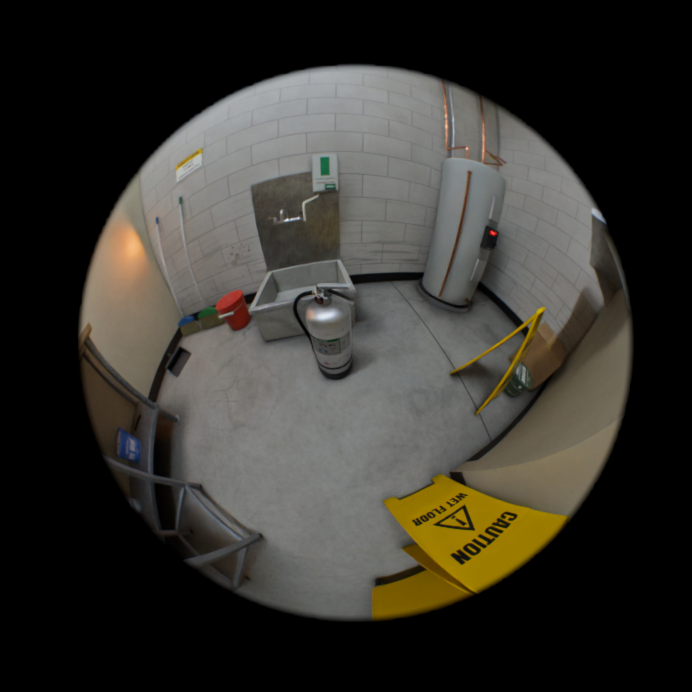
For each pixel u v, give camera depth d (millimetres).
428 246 1296
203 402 640
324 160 533
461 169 437
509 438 386
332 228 1031
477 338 1014
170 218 356
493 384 747
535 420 313
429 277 1240
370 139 473
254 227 839
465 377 798
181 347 849
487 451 427
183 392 649
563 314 529
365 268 1380
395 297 1328
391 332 1039
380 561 193
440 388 762
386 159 628
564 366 444
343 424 654
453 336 1023
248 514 299
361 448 581
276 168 540
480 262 861
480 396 706
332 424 652
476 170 371
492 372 806
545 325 635
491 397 544
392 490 450
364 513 383
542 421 250
